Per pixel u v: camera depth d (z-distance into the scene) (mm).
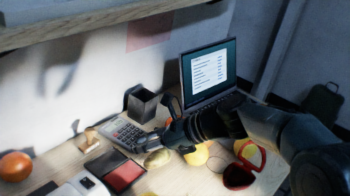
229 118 544
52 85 797
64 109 870
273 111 462
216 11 1281
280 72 2552
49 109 827
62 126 895
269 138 438
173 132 601
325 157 337
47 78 774
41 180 804
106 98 991
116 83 994
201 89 1155
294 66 2460
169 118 997
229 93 1277
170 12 1039
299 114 457
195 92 1133
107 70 932
